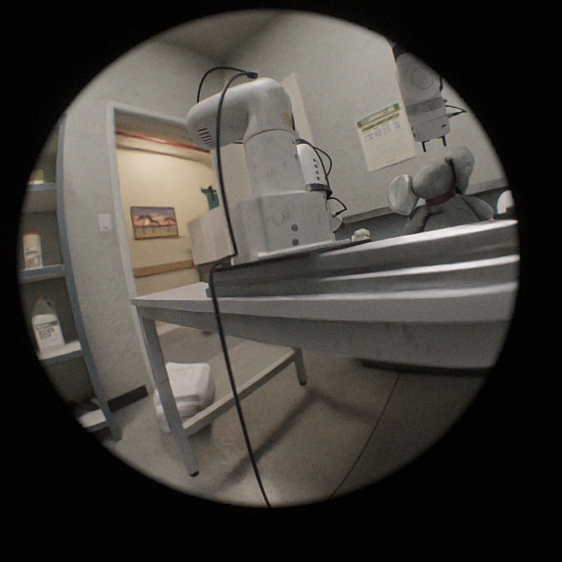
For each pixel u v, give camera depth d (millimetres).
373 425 803
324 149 1673
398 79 340
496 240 119
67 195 1181
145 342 689
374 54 1288
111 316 1287
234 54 2159
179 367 1232
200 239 3175
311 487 583
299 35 1625
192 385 1038
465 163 382
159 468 724
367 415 869
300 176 304
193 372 1168
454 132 1096
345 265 196
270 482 634
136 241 2944
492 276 123
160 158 3348
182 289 683
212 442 875
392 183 519
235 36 1952
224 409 830
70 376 1054
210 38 1911
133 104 1537
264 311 260
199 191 3809
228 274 319
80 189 1240
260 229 261
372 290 182
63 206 905
